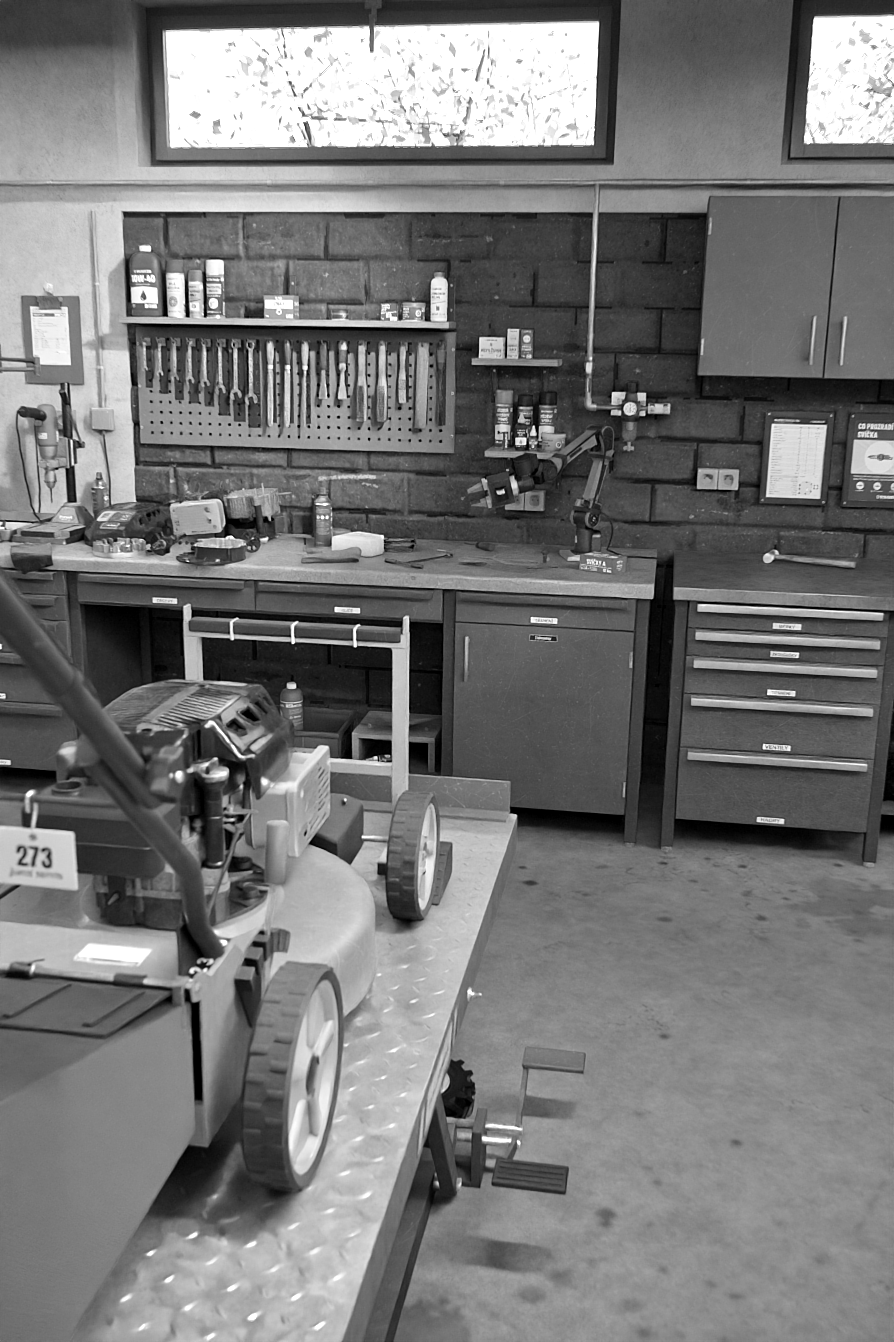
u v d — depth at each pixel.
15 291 4.851
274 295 4.573
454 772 4.324
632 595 4.058
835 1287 2.342
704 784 4.181
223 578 4.290
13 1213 0.943
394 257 4.598
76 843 1.525
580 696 4.183
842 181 4.222
